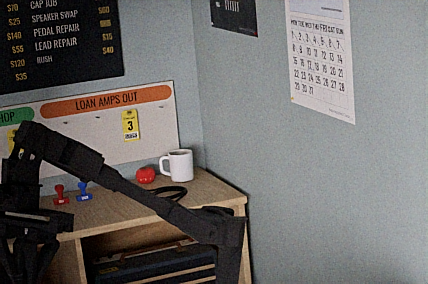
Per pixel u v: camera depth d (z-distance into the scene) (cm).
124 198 307.7
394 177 223.4
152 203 138.4
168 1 320.7
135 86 320.7
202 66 325.7
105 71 314.3
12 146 303.6
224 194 306.1
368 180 235.0
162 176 330.4
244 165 307.4
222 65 308.6
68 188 318.9
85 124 315.3
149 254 315.4
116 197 309.3
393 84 216.0
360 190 239.7
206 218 143.8
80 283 287.0
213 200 300.6
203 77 326.8
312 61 249.5
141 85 321.7
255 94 288.5
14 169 124.7
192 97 333.1
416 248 220.5
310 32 247.4
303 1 247.7
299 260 282.1
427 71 202.5
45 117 308.1
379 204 232.3
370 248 240.7
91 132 317.0
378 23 216.7
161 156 332.6
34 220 129.3
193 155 338.4
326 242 263.2
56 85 307.4
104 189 318.9
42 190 314.7
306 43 250.7
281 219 288.5
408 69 209.1
